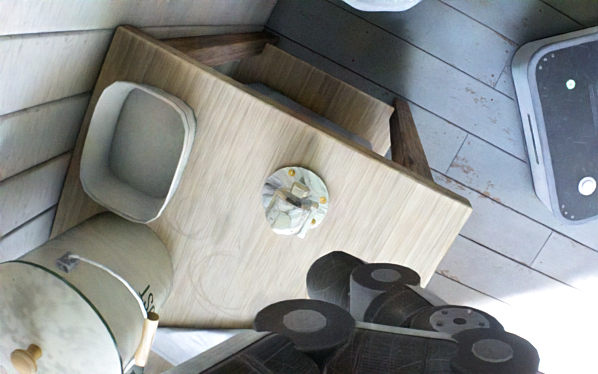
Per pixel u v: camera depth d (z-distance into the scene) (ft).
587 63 3.815
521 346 0.328
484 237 5.008
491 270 5.078
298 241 2.024
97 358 1.387
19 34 1.295
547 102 3.878
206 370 0.270
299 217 1.793
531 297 5.137
